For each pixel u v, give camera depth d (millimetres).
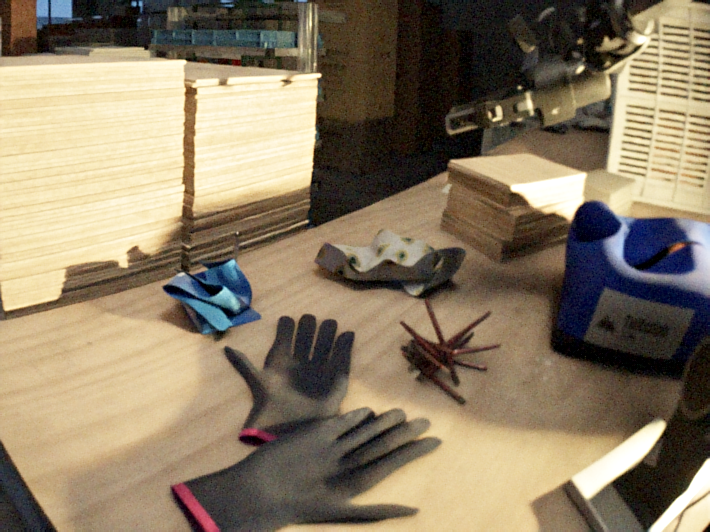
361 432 312
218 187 710
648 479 99
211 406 382
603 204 449
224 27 5439
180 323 528
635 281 292
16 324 507
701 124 607
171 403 387
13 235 543
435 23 4452
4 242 534
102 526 239
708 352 106
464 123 476
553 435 244
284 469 285
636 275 297
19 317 523
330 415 342
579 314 341
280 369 425
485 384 351
